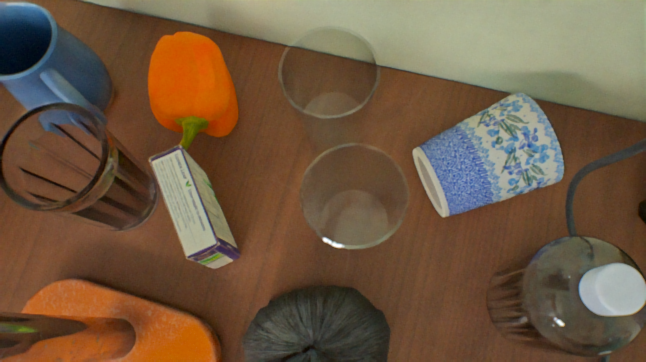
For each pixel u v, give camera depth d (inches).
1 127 20.03
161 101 16.94
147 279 18.25
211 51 17.61
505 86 19.22
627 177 18.36
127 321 16.84
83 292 17.29
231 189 18.95
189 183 16.10
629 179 18.34
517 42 16.49
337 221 18.45
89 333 13.90
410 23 17.02
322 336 15.38
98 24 21.00
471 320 17.37
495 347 17.12
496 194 16.40
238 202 18.81
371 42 18.74
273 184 18.92
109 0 20.87
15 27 17.38
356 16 17.44
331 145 19.20
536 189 16.96
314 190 18.79
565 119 19.02
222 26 20.48
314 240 18.32
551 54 16.62
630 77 16.69
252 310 17.80
